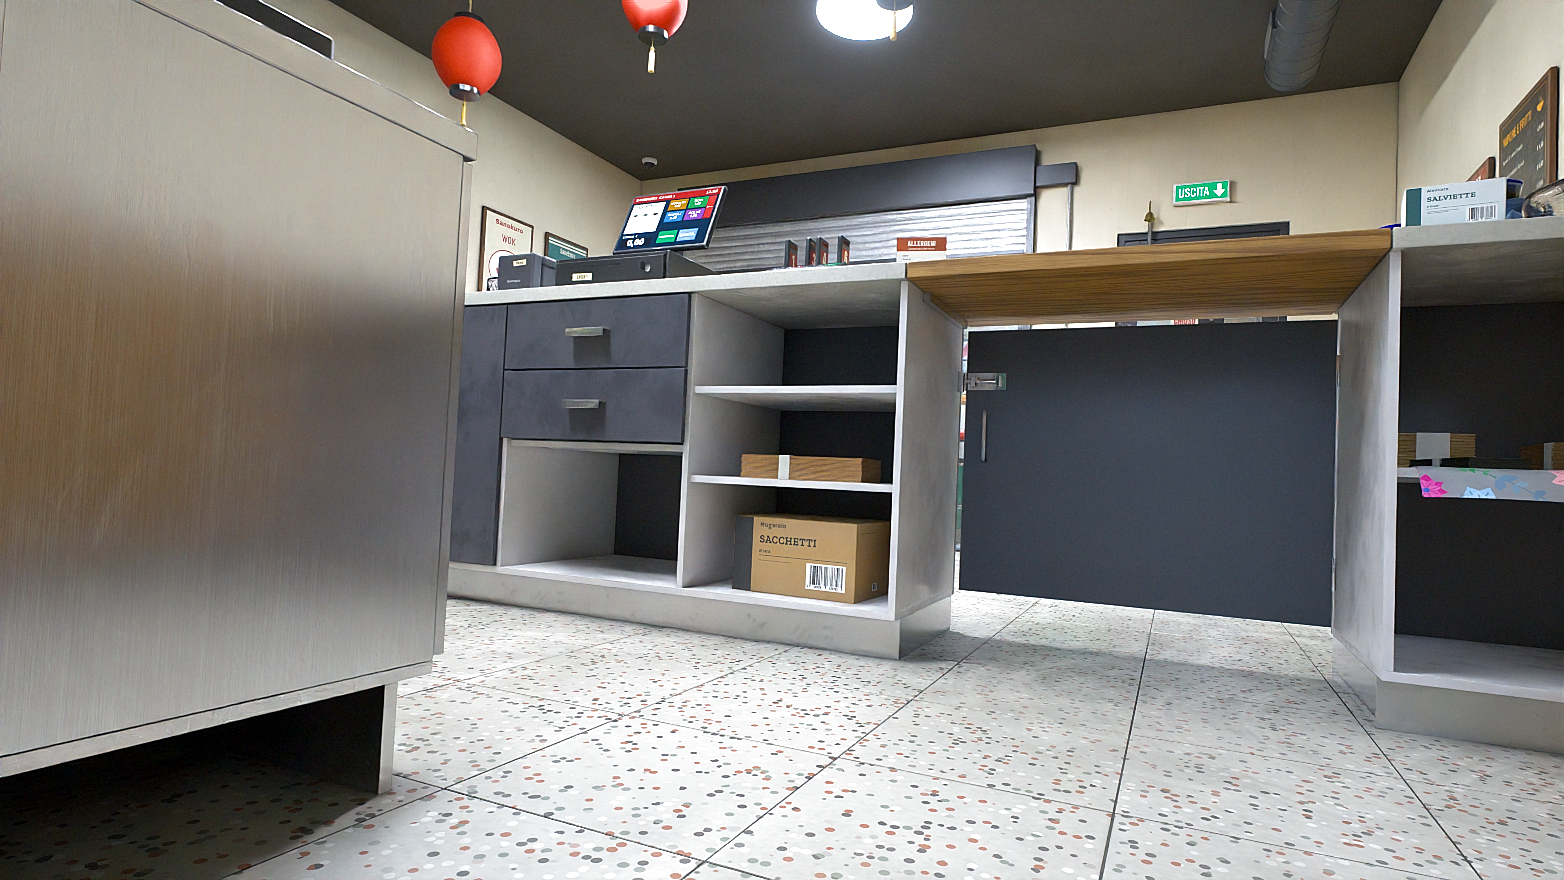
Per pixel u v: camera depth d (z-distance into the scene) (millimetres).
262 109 910
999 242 5875
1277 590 2084
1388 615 1554
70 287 757
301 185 952
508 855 919
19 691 731
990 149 5985
